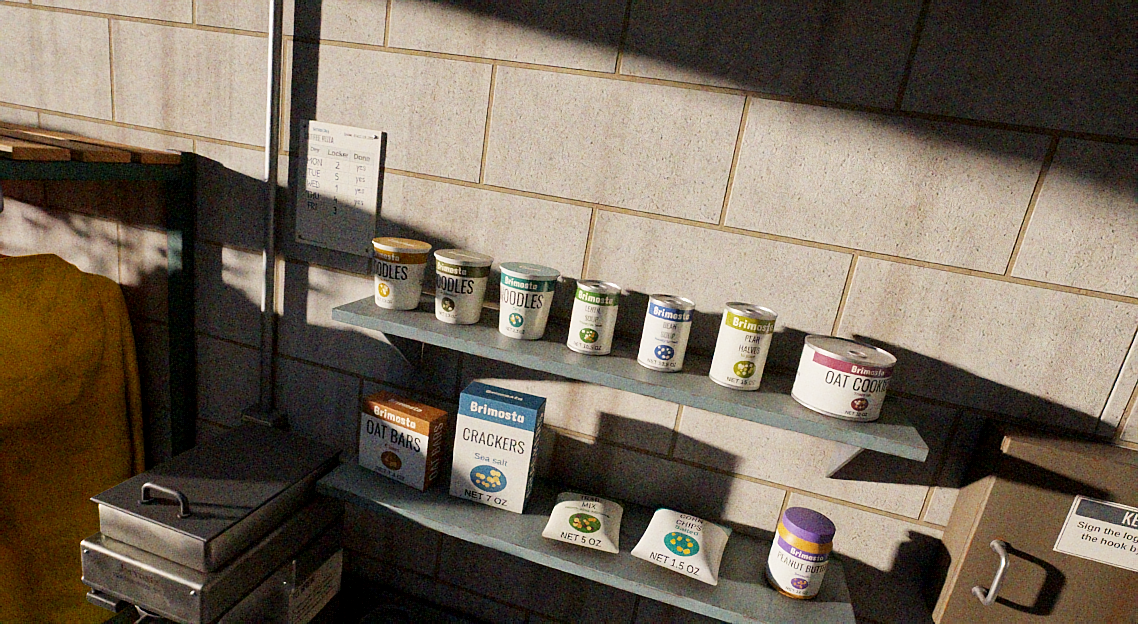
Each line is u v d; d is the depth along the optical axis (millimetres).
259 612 1067
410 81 1058
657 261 1009
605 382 866
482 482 1028
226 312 1277
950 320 908
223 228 1233
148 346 1359
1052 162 832
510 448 1002
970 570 894
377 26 1053
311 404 1268
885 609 1030
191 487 927
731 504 1065
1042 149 832
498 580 1235
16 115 1319
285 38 1105
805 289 955
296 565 1027
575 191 1021
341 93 1098
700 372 928
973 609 905
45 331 1068
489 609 1257
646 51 943
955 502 958
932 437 951
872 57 863
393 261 977
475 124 1043
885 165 888
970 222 874
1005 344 895
